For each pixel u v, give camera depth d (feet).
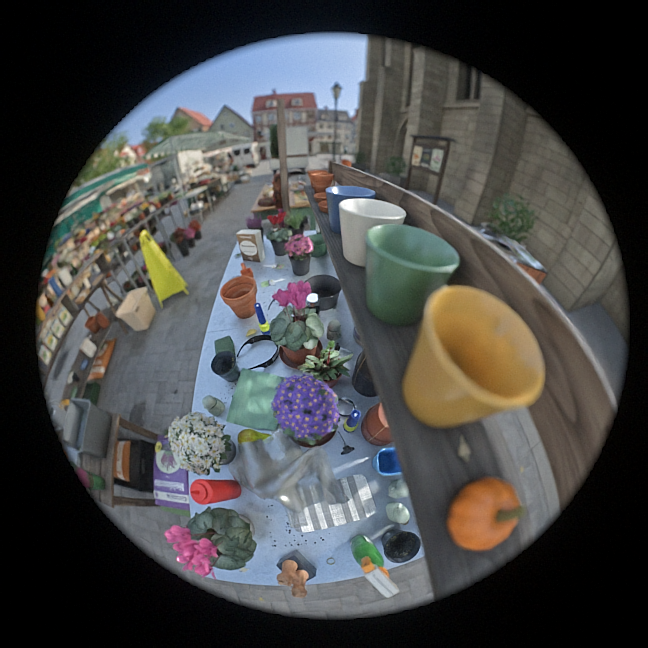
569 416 0.344
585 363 0.309
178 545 0.435
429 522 0.426
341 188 1.642
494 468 0.520
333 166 3.021
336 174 2.930
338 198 1.409
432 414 0.577
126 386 4.208
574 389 0.343
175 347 5.360
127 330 5.679
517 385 0.467
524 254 4.946
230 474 1.310
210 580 1.382
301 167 26.999
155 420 3.763
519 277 0.567
